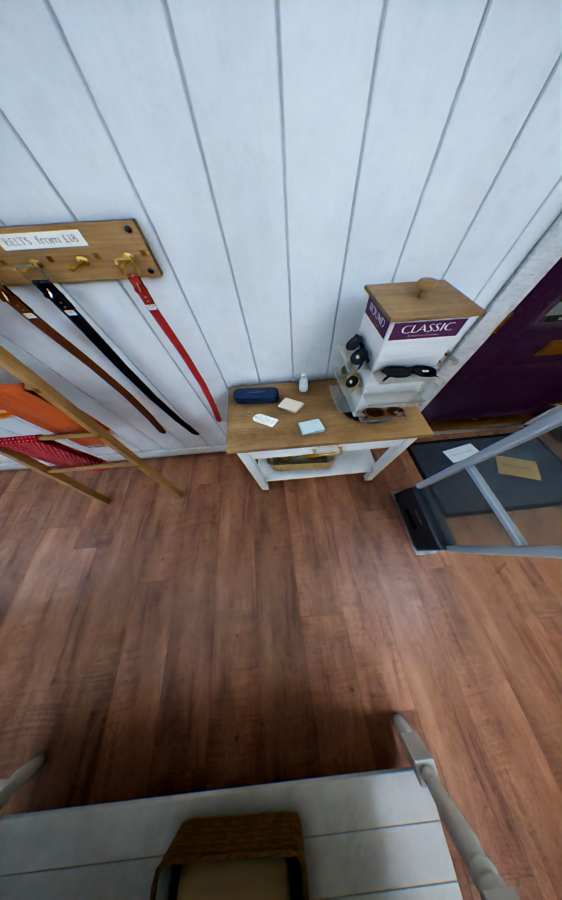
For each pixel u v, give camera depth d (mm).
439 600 1147
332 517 1401
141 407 1053
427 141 446
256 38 342
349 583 1200
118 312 699
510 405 1476
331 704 954
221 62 356
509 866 738
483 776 840
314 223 545
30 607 1181
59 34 327
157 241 551
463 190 515
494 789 823
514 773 841
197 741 908
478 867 488
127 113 389
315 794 727
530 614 1104
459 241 606
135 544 1345
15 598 1206
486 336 911
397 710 939
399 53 362
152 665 1040
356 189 500
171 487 1395
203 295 675
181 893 608
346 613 1128
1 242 513
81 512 1467
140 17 321
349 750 883
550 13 344
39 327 662
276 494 1498
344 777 747
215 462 1654
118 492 1540
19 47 333
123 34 331
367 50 357
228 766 870
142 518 1433
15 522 1442
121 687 1002
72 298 653
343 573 1227
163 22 326
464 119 426
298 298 708
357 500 1459
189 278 630
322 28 339
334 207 522
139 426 1307
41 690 1004
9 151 414
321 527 1369
